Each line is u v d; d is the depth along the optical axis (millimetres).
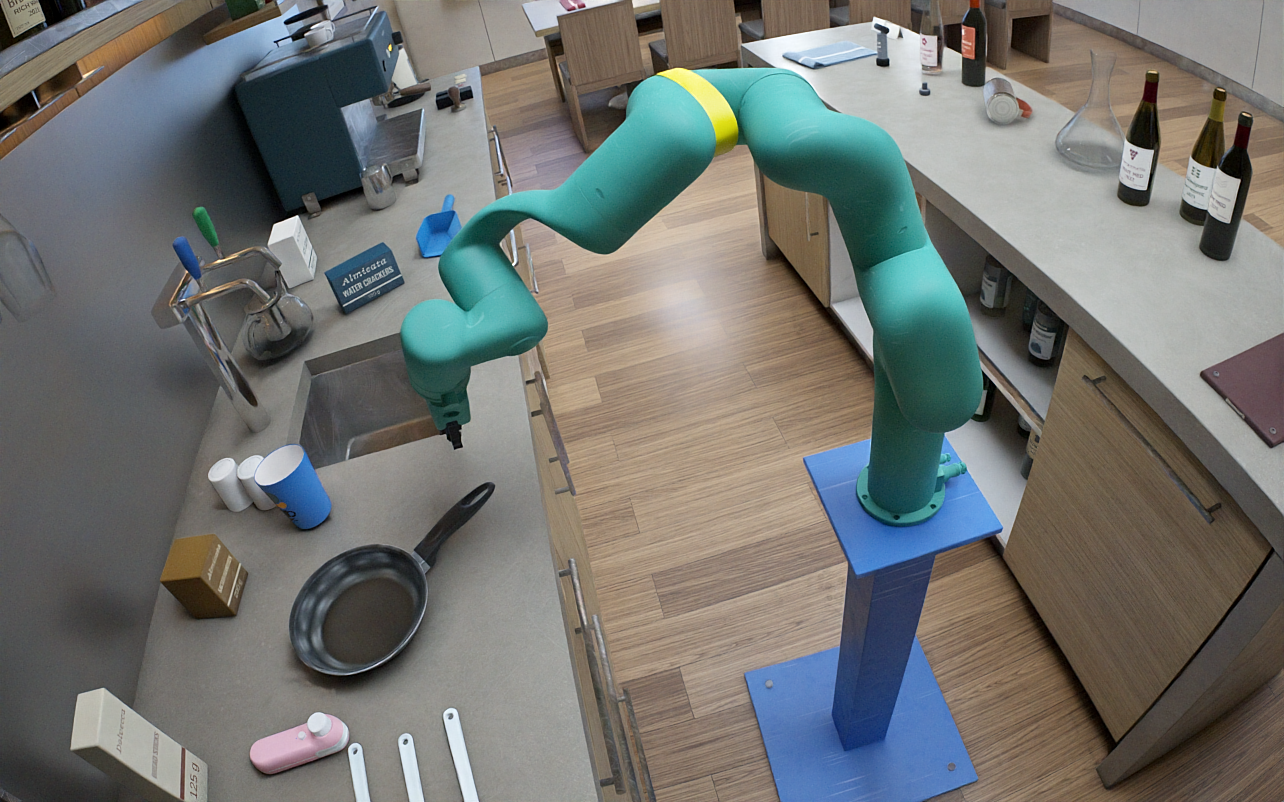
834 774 1444
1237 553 839
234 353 1512
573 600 1238
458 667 841
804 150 588
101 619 842
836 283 2464
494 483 1070
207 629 937
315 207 2017
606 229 671
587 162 668
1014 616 1639
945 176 1523
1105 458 1161
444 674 836
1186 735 1192
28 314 843
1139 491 1075
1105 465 1165
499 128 4935
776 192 2698
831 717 1551
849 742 1444
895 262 672
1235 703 1225
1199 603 939
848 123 585
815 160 593
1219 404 887
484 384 1254
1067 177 1443
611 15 3764
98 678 790
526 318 745
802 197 2435
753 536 2010
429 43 5854
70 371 923
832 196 640
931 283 638
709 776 1513
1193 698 945
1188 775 1188
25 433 789
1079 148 1539
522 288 761
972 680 1543
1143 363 988
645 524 2116
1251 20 3305
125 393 1065
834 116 586
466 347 729
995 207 1394
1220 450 841
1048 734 1387
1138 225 1262
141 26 1322
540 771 723
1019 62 4458
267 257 1147
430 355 713
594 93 5136
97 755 587
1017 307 1774
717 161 3869
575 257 3350
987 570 1759
